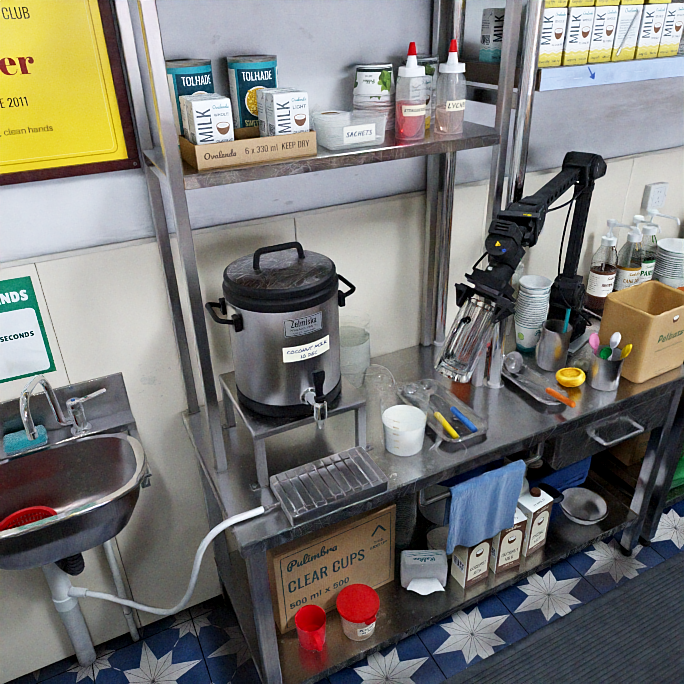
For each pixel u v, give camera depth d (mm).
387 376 1605
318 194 1533
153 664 1779
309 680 1532
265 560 1272
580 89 1767
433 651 1792
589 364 1657
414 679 1720
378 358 1818
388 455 1431
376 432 1508
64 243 1312
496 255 1243
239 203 1450
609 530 1924
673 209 2181
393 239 1687
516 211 1293
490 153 1720
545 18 1270
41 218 1270
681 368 1729
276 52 1340
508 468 1521
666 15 1414
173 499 1729
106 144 1258
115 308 1416
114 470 1470
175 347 1528
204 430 1532
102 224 1330
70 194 1276
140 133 1249
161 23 1216
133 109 1235
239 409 1354
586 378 1684
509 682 1701
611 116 1866
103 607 1783
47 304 1344
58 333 1381
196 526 1811
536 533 1819
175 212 1091
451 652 1788
